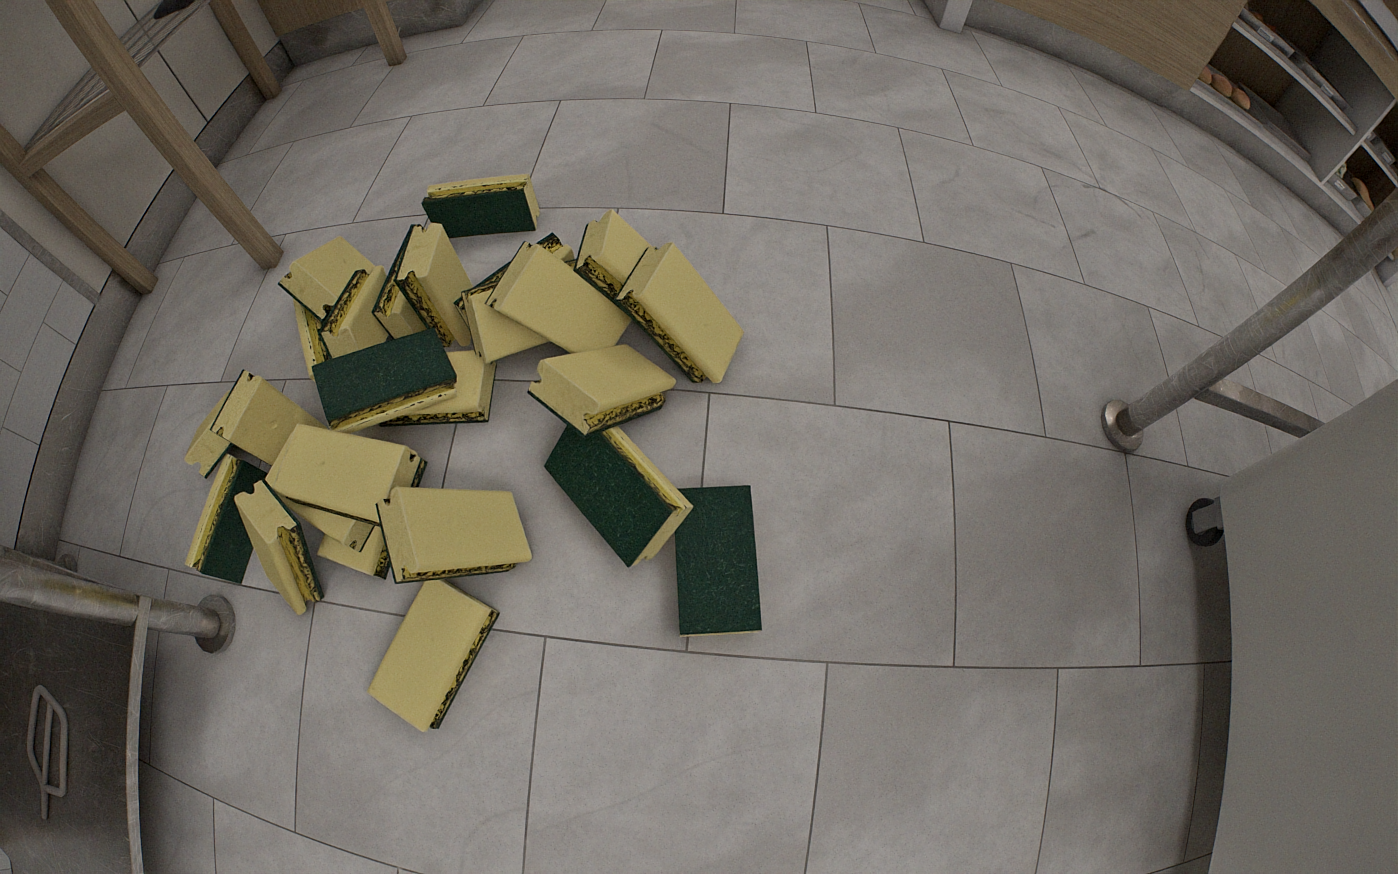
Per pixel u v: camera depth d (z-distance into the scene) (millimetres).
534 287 544
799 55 855
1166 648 564
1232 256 753
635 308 562
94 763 393
